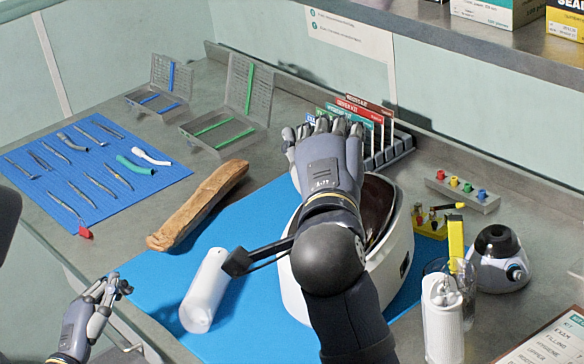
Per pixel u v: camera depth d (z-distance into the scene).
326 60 2.108
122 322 1.638
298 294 1.362
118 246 1.696
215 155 1.941
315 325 0.826
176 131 2.070
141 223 1.754
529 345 1.315
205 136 2.024
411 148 1.835
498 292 1.423
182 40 2.427
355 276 0.812
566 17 1.267
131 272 1.617
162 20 2.363
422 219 1.590
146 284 1.580
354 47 1.988
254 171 1.864
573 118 1.573
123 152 2.013
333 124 0.993
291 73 2.259
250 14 2.289
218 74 2.312
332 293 0.817
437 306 1.210
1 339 2.392
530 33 1.318
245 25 2.334
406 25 1.414
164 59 2.220
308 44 2.138
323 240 0.806
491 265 1.414
